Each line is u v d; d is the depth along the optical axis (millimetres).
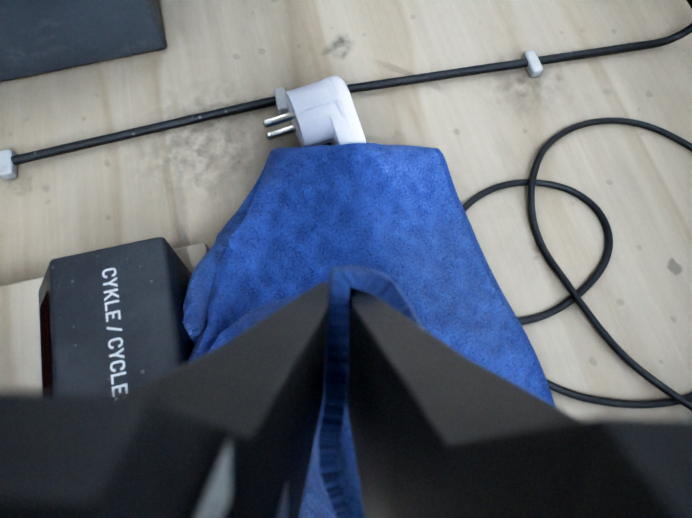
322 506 214
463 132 336
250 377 55
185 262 284
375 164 295
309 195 282
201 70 350
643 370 277
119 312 222
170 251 242
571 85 352
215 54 355
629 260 306
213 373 55
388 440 62
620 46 357
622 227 314
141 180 319
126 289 226
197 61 352
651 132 340
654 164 331
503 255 306
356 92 346
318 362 79
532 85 351
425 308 273
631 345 288
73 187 316
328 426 89
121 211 311
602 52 356
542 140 336
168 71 349
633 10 378
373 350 70
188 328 236
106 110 336
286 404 57
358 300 87
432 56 358
